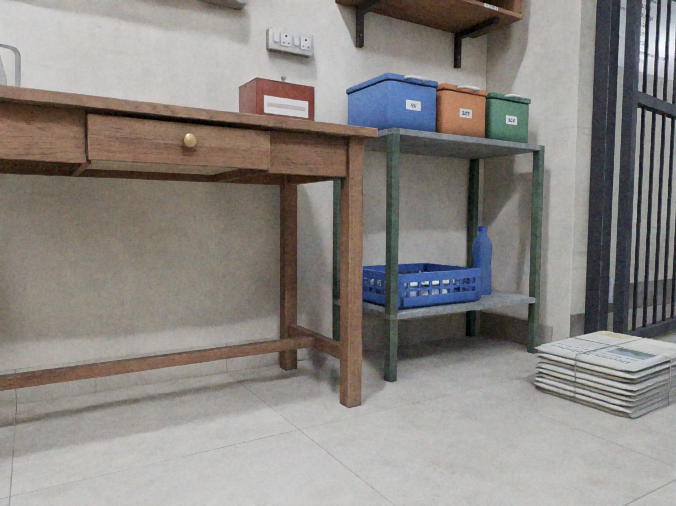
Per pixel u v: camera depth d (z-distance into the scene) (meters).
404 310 1.676
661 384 1.408
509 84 2.163
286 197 1.705
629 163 1.910
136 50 1.526
